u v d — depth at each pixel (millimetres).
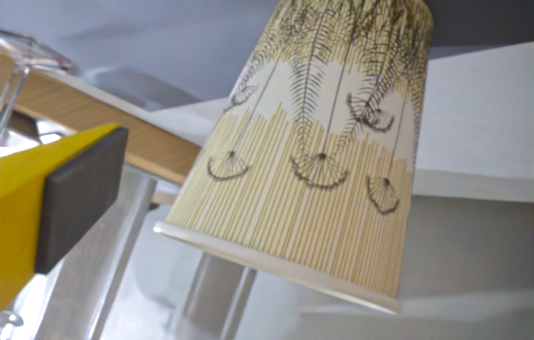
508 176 335
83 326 680
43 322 657
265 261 150
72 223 75
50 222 67
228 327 802
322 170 159
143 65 369
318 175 159
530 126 256
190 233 162
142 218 701
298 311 690
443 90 254
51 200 66
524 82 219
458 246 529
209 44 293
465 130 291
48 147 75
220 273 878
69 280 673
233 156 170
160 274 1052
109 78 430
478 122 274
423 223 578
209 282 895
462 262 518
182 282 969
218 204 164
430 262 550
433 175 391
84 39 357
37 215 67
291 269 149
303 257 152
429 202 582
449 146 323
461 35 197
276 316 722
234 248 153
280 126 167
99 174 83
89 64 411
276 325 715
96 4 293
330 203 157
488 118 265
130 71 392
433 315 523
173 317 947
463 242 526
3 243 58
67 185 69
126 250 690
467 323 488
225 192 165
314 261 152
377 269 160
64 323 669
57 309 665
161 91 415
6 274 61
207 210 166
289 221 155
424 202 588
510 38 187
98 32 335
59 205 68
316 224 155
